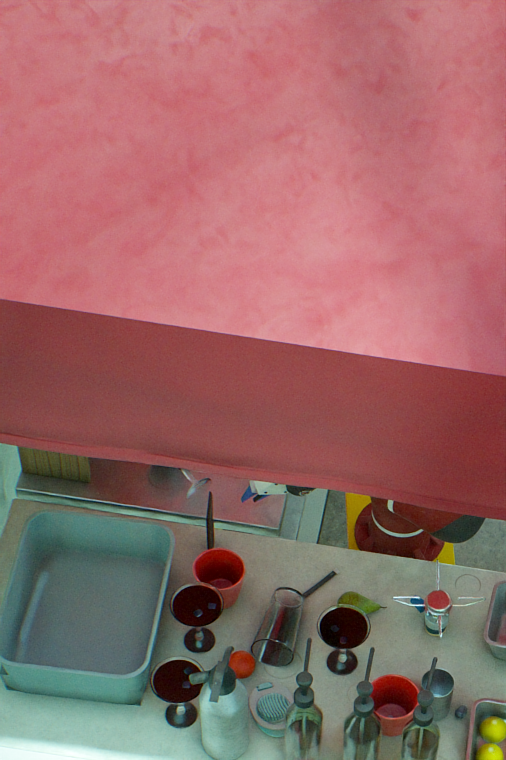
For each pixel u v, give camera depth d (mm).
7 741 3754
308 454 2674
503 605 4001
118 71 2551
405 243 2523
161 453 2709
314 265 2508
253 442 2660
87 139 2531
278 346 2483
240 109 2556
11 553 3996
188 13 2572
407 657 3944
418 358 2478
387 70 2584
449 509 2728
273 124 2554
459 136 2567
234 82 2563
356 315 2491
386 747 3823
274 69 2570
